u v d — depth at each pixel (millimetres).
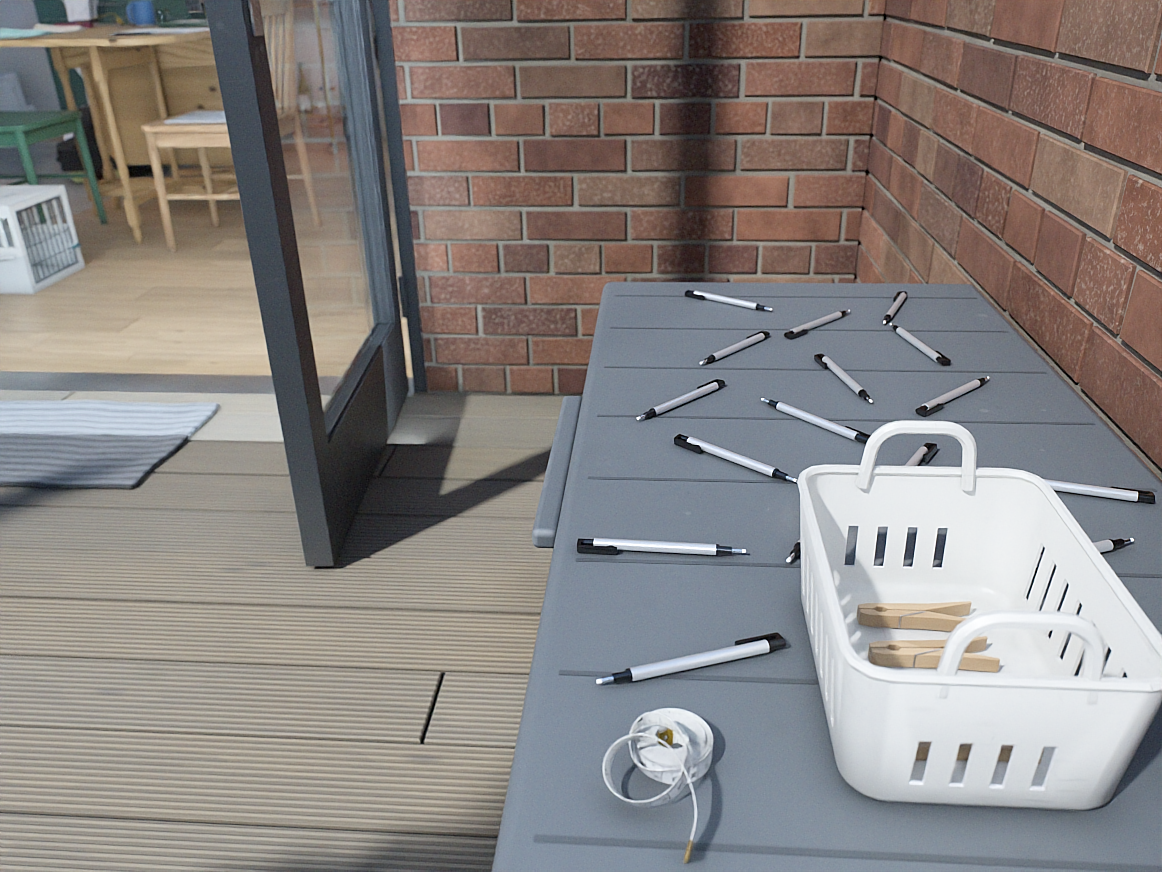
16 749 1280
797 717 528
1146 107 853
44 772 1242
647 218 2093
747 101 1973
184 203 4298
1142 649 456
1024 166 1140
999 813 466
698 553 670
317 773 1233
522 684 1379
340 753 1263
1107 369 919
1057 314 1038
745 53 1928
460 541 1725
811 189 2038
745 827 461
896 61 1795
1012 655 568
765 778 489
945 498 603
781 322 1106
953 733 441
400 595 1579
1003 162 1209
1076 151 998
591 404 909
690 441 820
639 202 2078
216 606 1561
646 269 2146
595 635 595
